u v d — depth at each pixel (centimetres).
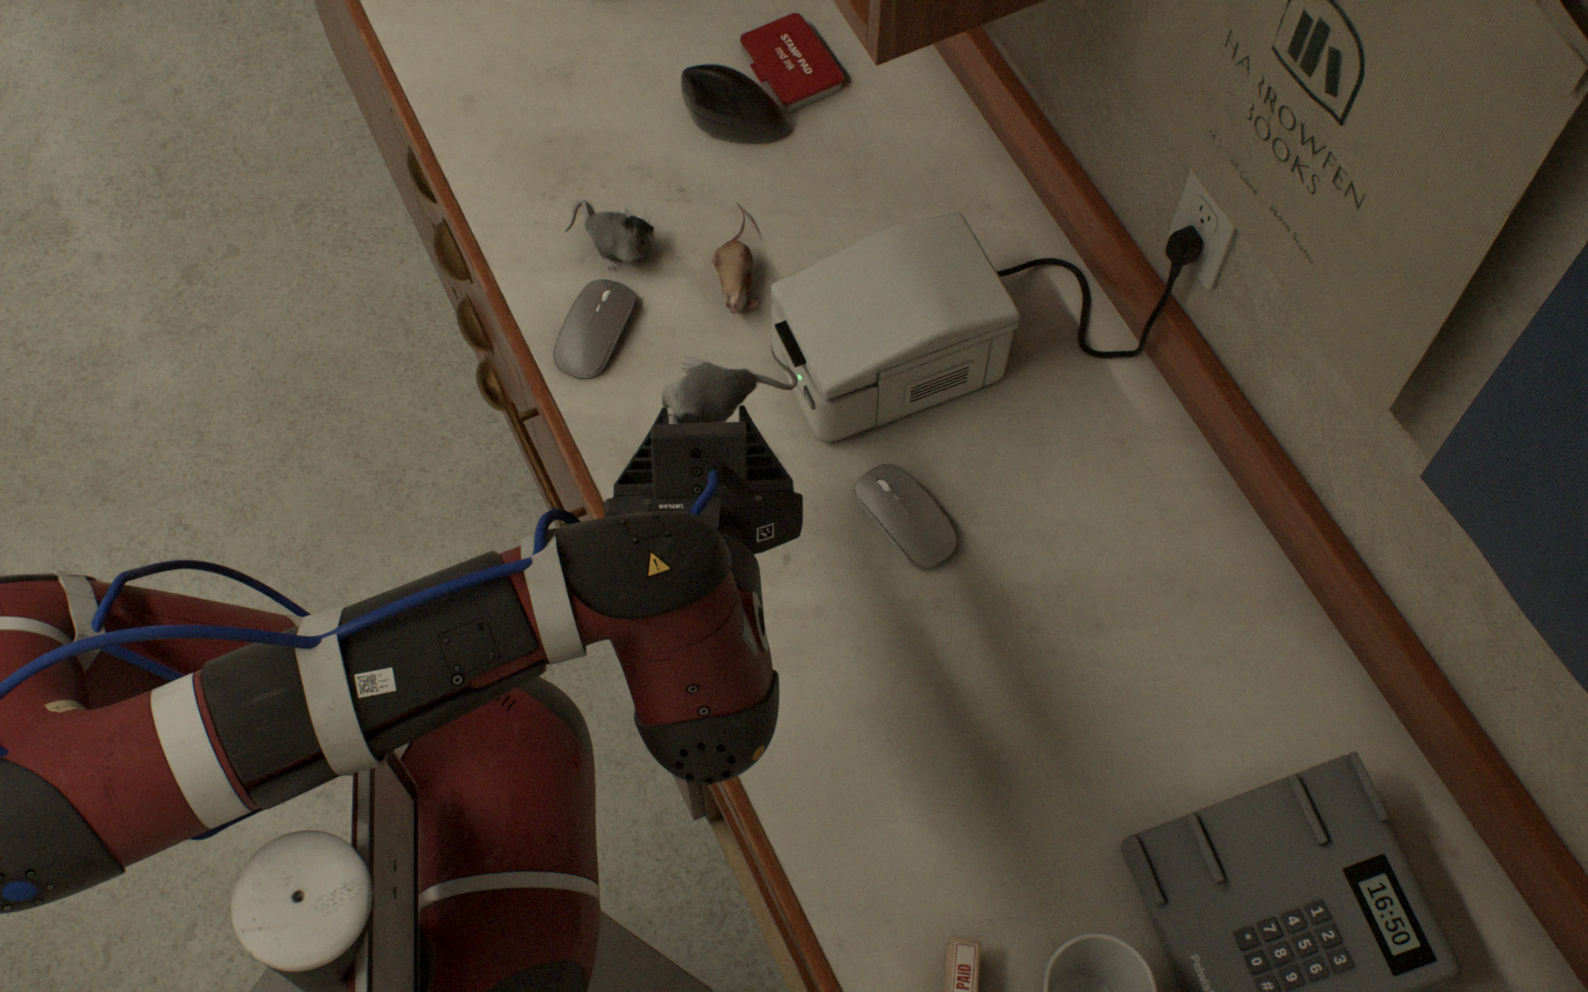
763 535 124.7
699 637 102.6
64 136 298.8
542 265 174.3
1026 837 145.5
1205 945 138.2
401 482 265.0
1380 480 139.9
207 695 95.6
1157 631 153.8
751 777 148.7
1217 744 148.8
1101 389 165.6
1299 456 151.0
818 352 155.3
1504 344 117.6
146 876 237.5
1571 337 104.2
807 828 146.4
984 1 136.1
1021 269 170.9
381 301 280.7
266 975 156.8
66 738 95.3
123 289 283.4
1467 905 141.7
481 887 121.4
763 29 185.6
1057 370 166.7
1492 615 132.5
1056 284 171.3
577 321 168.3
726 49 186.8
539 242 175.7
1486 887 142.3
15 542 262.2
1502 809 138.9
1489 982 138.8
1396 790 146.4
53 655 90.0
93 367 276.5
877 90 183.5
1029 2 138.9
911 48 137.1
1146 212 159.5
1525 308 114.0
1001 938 141.6
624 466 163.3
